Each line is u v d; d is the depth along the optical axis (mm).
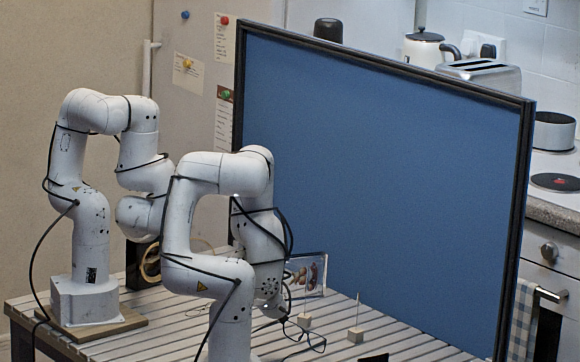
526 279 3240
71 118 2813
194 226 4178
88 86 4097
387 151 2891
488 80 3611
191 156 2515
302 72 3060
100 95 2772
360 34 3964
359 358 2616
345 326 2922
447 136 2742
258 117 3215
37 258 4159
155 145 2832
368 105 2910
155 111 2806
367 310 3011
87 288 2832
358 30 3953
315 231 3129
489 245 2706
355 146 2968
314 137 3070
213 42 3933
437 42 3875
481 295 2748
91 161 4187
